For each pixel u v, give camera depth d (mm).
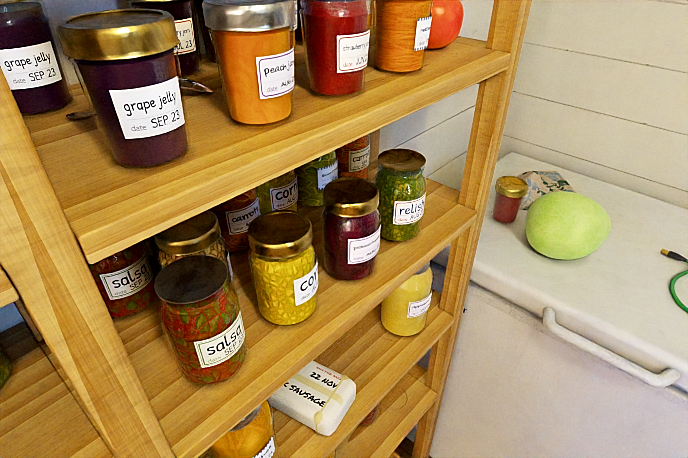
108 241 271
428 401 1049
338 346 843
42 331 265
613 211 1102
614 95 1183
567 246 895
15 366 491
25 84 384
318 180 722
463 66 545
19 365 492
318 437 697
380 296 598
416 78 504
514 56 616
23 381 476
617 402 852
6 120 209
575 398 918
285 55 357
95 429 433
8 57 367
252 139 367
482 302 977
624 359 757
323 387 713
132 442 359
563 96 1273
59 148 352
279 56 352
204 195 312
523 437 1081
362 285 603
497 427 1132
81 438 425
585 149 1296
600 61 1170
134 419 350
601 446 926
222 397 463
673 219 1075
